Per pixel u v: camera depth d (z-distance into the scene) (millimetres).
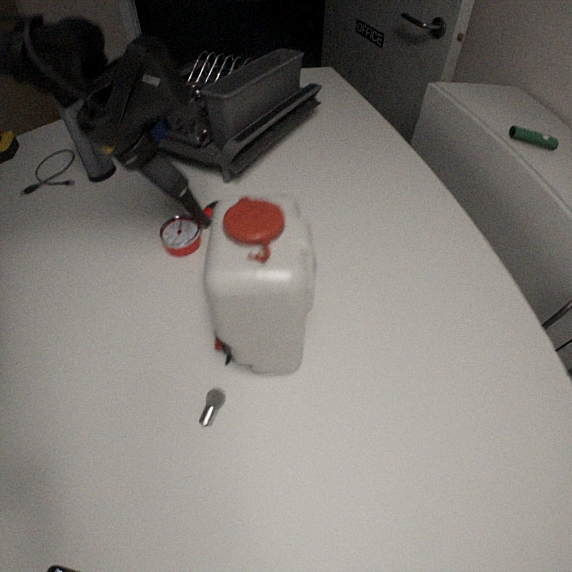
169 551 290
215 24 2244
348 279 473
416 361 406
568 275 442
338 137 668
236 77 528
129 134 307
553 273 473
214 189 579
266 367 370
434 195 572
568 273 441
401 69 977
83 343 422
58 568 57
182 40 2277
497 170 540
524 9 555
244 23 3658
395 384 391
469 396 377
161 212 551
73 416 367
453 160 652
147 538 296
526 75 652
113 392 386
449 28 695
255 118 561
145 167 352
